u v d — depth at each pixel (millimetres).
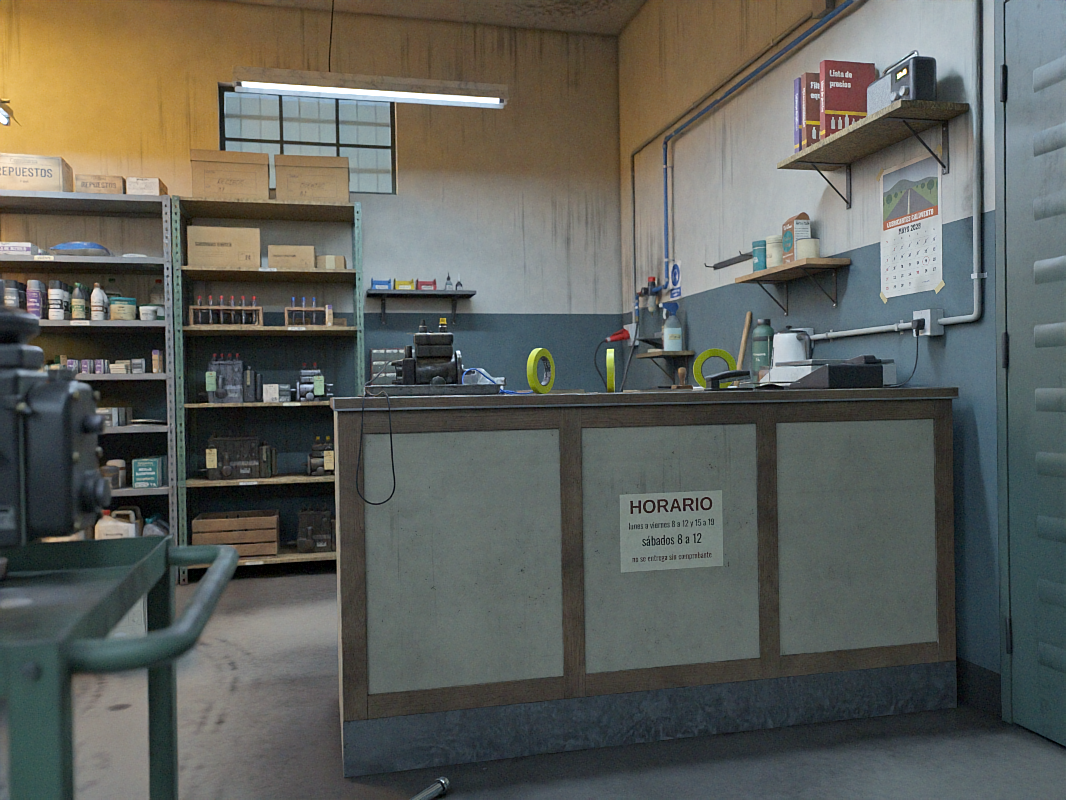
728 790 2090
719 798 2050
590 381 5510
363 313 5179
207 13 4967
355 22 5158
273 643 3405
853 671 2529
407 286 5028
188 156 4948
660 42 4862
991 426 2520
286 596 4207
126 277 4876
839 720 2519
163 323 4492
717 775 2171
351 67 5154
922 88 2603
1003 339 2457
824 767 2209
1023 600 2423
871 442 2543
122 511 4541
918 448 2579
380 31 5192
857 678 2532
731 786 2110
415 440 2235
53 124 4787
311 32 5100
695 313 4473
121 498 4878
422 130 5254
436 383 2415
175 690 972
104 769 2277
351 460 2191
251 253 4668
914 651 2574
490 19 5265
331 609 3932
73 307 4424
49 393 819
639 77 5185
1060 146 2275
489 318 5356
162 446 4925
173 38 4926
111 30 4852
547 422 2310
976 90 2531
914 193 2822
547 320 5442
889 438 2557
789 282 3577
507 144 5376
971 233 2583
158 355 4531
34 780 551
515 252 5392
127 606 757
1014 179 2426
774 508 2465
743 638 2452
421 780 2171
